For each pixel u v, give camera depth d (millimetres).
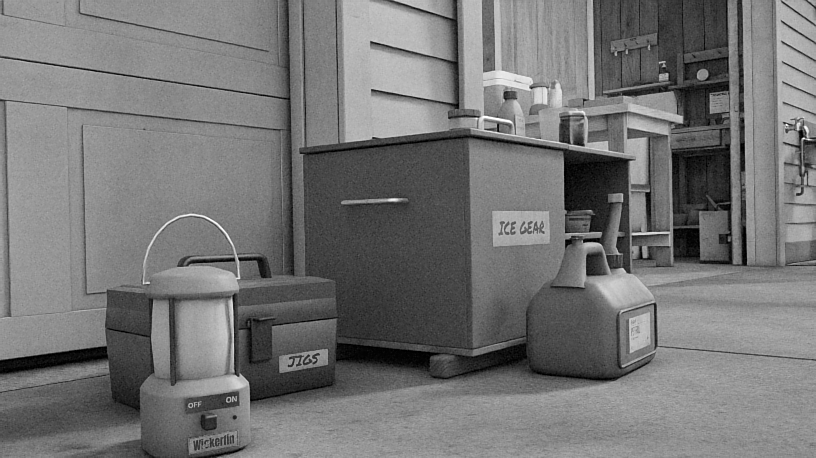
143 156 1570
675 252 5801
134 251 1553
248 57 1774
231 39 1736
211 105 1693
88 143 1484
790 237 4484
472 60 2105
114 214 1522
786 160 4436
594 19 6201
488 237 1282
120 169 1532
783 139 4397
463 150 1247
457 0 2087
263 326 1104
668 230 4355
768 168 4241
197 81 1667
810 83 4861
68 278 1451
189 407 818
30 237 1400
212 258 1148
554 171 1468
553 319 1244
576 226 1687
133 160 1554
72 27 1466
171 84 1619
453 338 1265
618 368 1206
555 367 1244
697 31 5661
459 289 1256
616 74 6086
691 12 5688
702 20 5636
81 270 1474
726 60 5530
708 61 5613
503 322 1316
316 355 1184
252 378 1107
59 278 1438
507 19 6747
